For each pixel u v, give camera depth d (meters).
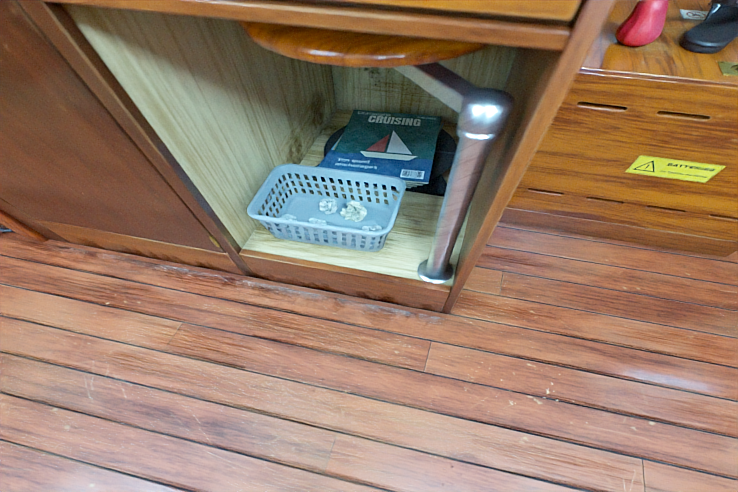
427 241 0.777
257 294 0.831
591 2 0.232
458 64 0.868
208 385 0.712
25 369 0.731
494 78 0.880
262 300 0.822
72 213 0.737
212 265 0.841
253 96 0.657
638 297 0.824
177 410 0.685
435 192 0.848
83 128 0.469
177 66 0.479
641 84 0.566
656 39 0.633
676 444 0.650
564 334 0.773
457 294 0.692
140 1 0.297
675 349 0.753
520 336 0.770
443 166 0.888
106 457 0.640
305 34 0.364
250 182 0.727
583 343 0.761
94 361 0.740
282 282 0.844
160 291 0.836
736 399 0.695
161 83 0.463
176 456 0.641
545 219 0.904
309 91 0.864
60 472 0.627
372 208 0.829
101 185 0.601
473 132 0.379
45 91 0.420
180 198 0.588
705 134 0.618
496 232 0.936
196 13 0.296
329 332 0.776
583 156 0.712
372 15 0.269
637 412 0.682
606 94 0.592
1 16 0.339
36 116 0.468
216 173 0.617
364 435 0.660
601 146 0.683
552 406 0.688
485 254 0.895
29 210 0.773
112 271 0.868
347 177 0.764
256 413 0.683
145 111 0.452
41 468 0.630
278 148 0.797
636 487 0.612
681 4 0.719
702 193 0.732
